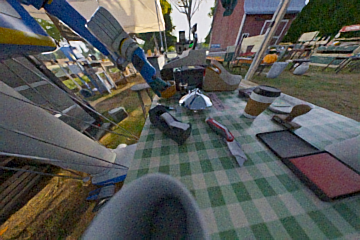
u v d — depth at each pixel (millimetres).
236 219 115
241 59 3589
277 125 247
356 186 121
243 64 3805
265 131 233
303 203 121
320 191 121
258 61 1908
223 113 310
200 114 313
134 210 85
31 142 264
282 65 2629
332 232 99
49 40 230
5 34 150
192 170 167
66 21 282
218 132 232
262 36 2503
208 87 462
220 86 459
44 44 212
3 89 229
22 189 692
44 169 828
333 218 108
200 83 494
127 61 250
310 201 122
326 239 96
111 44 213
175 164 178
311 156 161
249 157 180
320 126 234
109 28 195
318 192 123
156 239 103
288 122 233
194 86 499
